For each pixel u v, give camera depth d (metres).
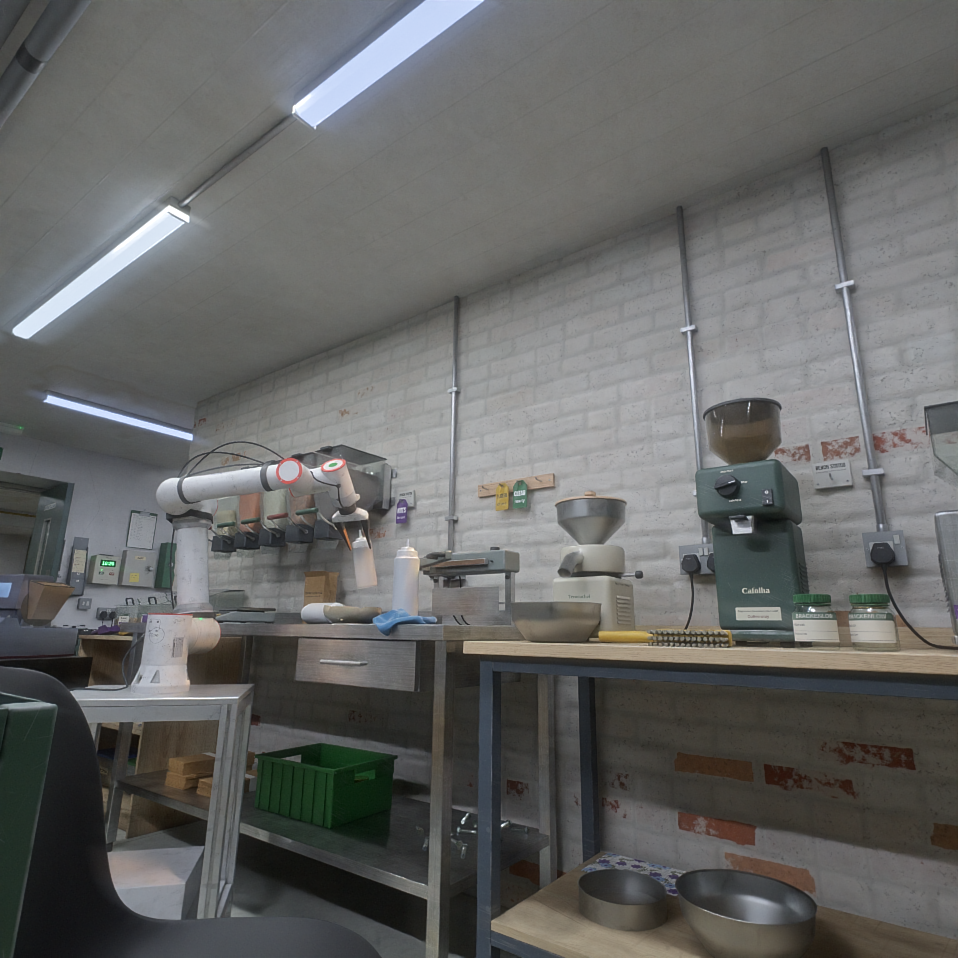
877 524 1.544
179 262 2.441
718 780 1.667
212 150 1.866
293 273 2.504
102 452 5.130
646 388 2.039
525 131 1.778
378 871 1.555
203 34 1.503
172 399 3.911
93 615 4.943
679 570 1.843
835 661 1.032
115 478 5.223
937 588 1.466
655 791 1.752
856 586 1.564
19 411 4.174
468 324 2.612
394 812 2.040
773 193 1.915
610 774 1.843
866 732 1.494
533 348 2.369
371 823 1.921
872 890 1.425
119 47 1.541
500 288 2.540
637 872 1.619
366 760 2.189
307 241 2.296
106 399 3.929
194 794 2.228
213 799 1.492
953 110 1.660
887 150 1.738
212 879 1.452
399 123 1.756
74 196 2.076
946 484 1.497
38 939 0.690
